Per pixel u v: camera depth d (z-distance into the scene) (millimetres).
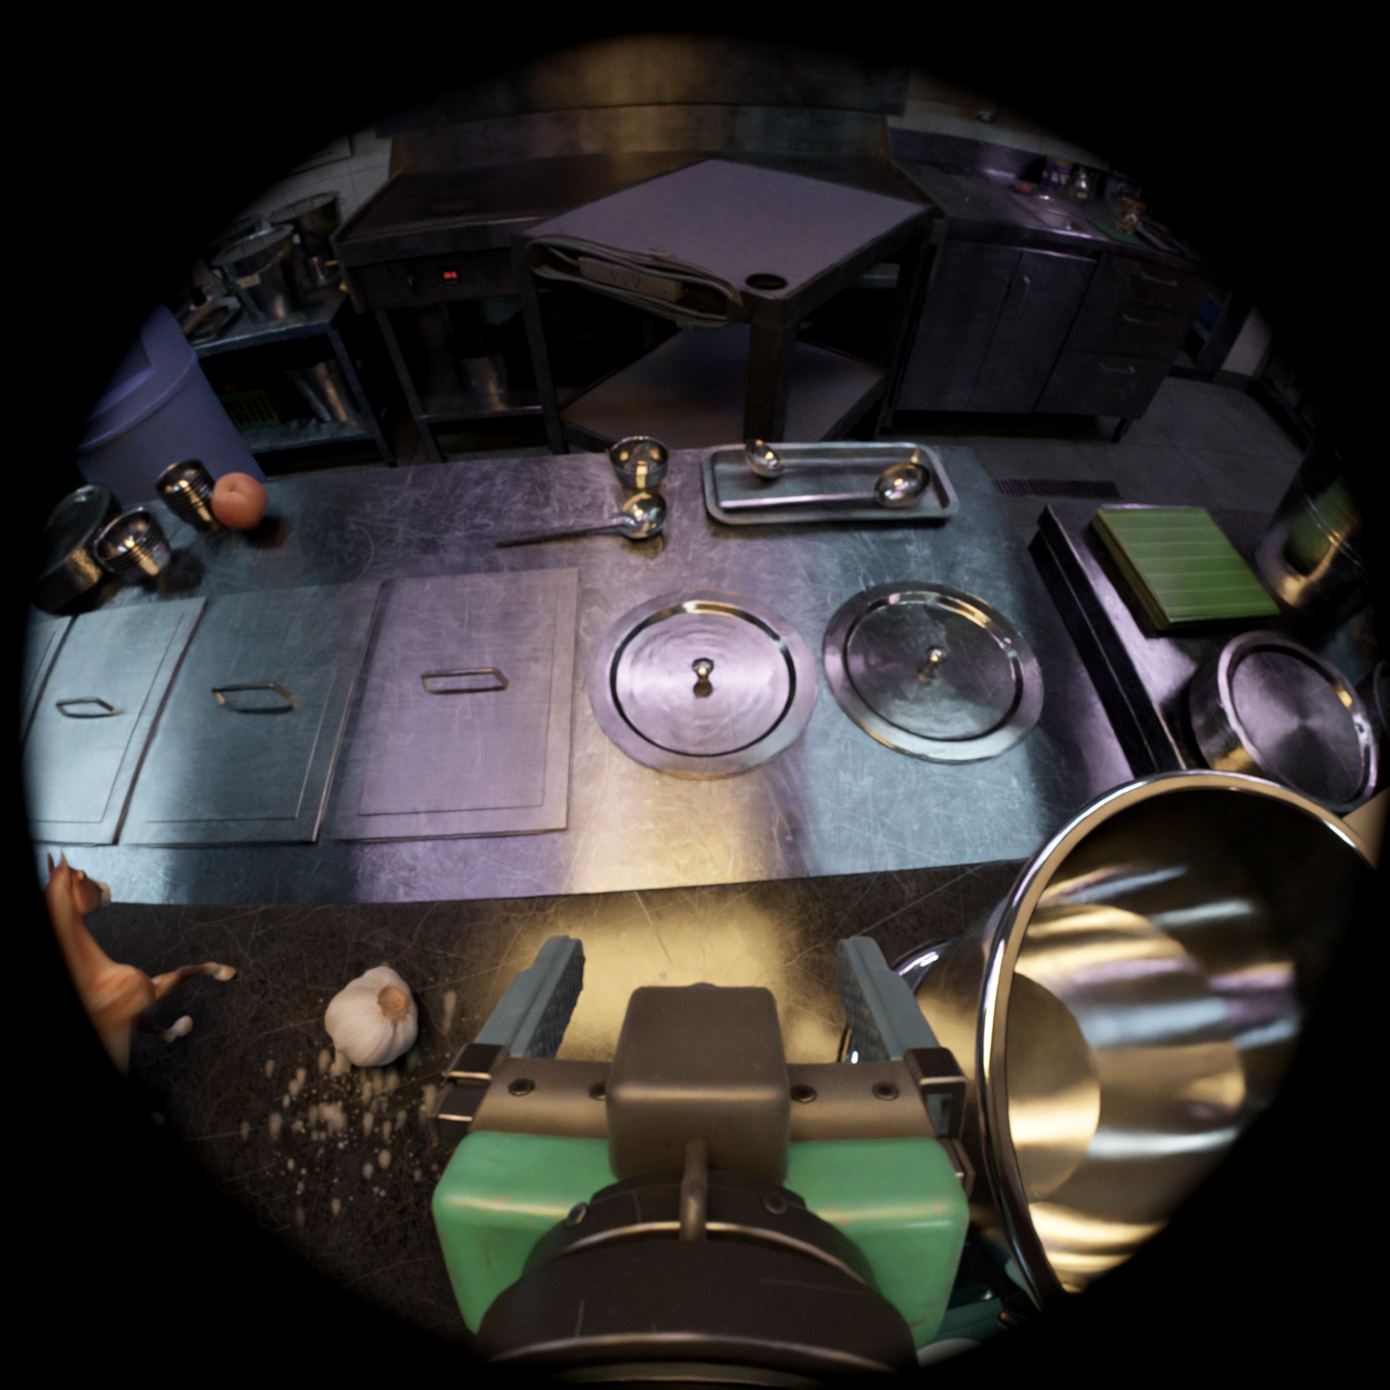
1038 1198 306
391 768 614
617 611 739
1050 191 1943
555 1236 69
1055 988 364
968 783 624
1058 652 718
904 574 779
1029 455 2363
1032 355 2042
